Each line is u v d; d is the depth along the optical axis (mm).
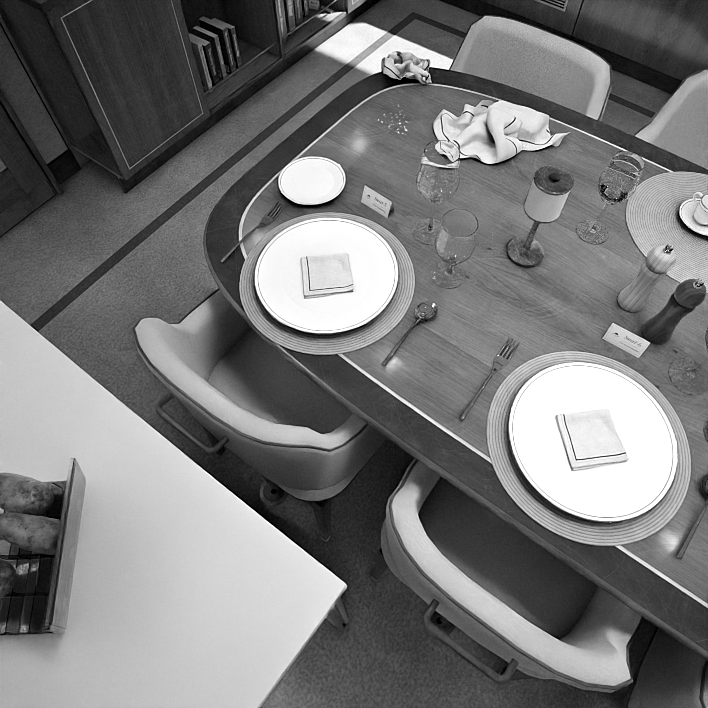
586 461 986
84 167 2444
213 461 1784
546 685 1467
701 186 1325
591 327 1136
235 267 1220
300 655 1511
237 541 802
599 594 1106
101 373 1941
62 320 2051
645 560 914
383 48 2842
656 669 1058
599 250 1233
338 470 1194
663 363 1094
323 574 779
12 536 707
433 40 2874
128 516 820
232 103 2584
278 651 731
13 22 1812
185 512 822
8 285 2133
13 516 721
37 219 2298
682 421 1034
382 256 1206
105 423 892
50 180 2283
